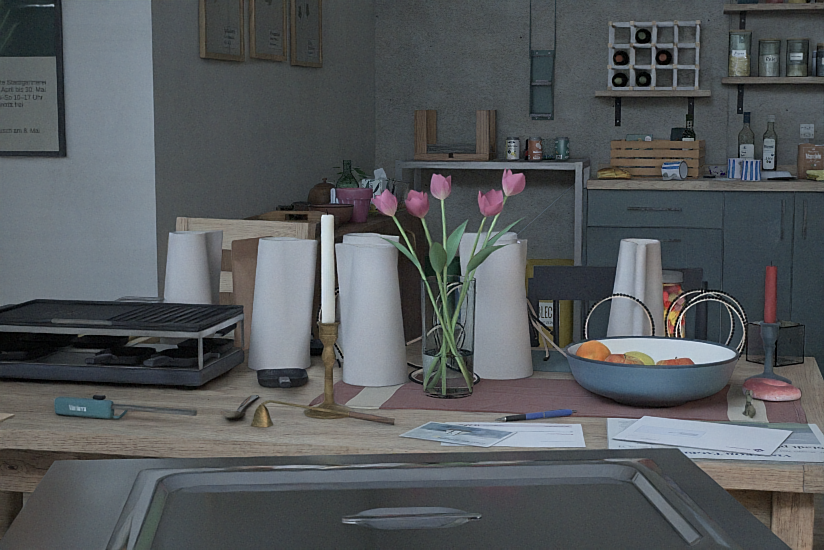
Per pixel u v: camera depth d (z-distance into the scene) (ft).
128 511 4.144
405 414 7.312
